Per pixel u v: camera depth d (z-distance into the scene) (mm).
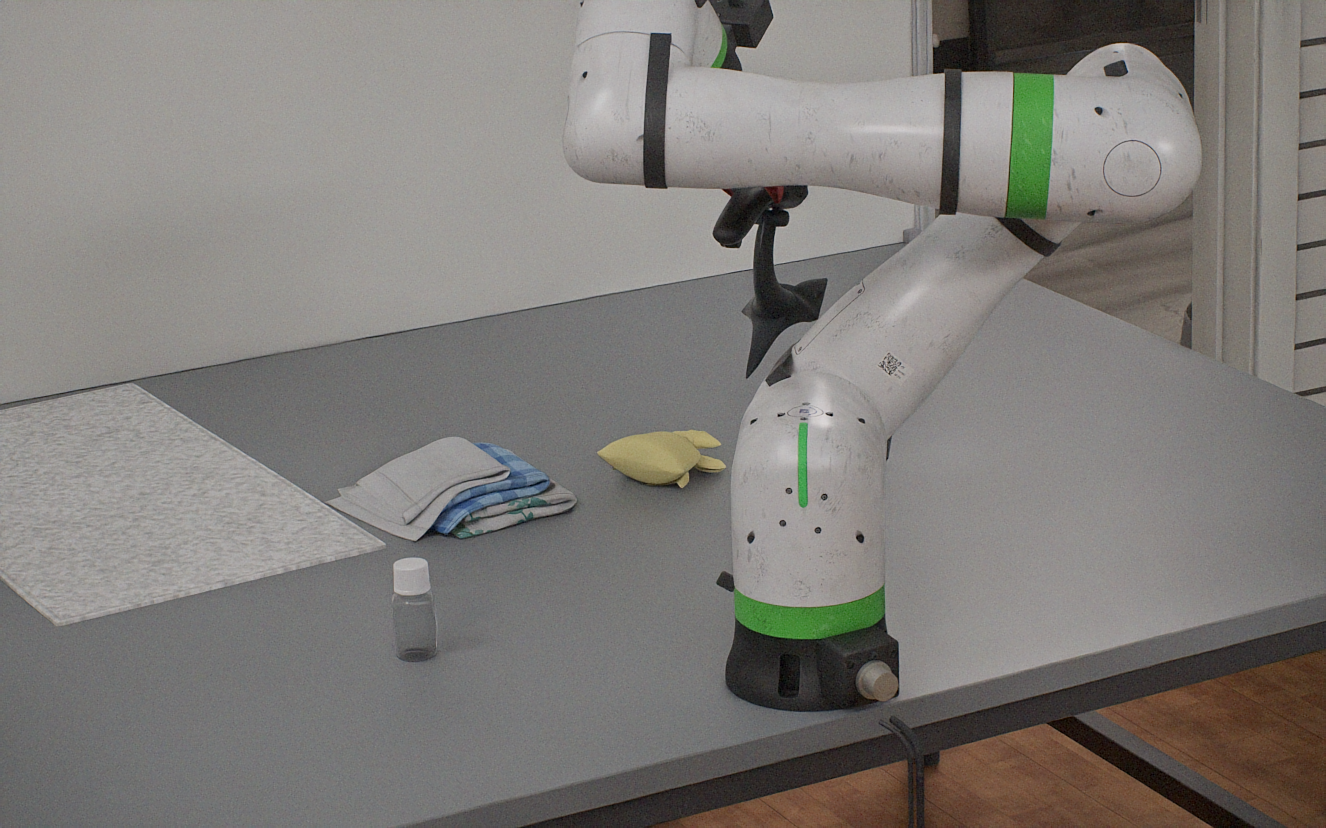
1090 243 7001
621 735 2793
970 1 8486
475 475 3308
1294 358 4721
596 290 4083
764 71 4110
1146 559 3142
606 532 3273
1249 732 4533
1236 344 4702
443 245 3967
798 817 4334
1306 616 3034
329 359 3875
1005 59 8742
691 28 2776
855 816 4330
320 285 3906
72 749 2804
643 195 4077
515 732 2807
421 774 2731
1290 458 3404
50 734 2837
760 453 2786
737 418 3603
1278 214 4617
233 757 2777
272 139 3826
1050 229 2893
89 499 3415
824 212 4207
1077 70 2810
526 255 4024
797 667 2832
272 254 3866
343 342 3996
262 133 3818
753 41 2959
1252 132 4574
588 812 2730
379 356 3878
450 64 3907
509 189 3988
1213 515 3250
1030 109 2670
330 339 3931
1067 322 3903
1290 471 3366
